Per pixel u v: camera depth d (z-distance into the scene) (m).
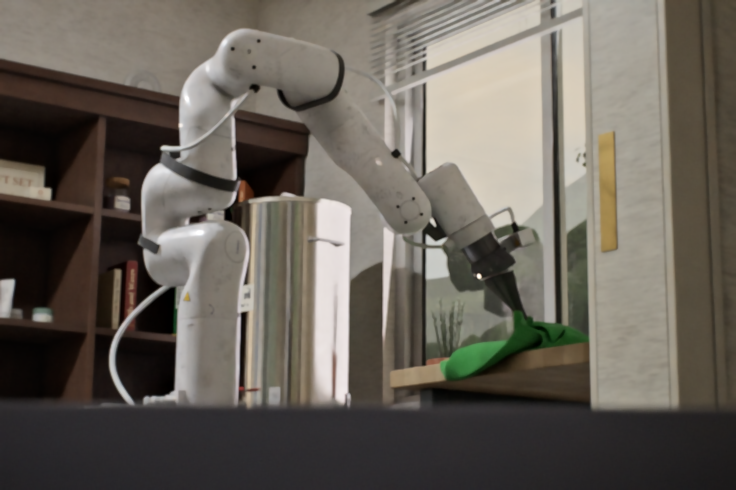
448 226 2.314
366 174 2.253
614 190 1.889
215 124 2.239
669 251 1.799
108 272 4.687
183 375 2.175
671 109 1.835
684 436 0.362
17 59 4.846
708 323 1.809
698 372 1.783
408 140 4.681
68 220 4.633
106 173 4.947
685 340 1.778
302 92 2.226
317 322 4.114
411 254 4.609
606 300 1.875
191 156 2.236
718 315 1.816
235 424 0.367
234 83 2.234
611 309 1.866
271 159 5.095
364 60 4.845
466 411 0.366
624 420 0.364
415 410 0.366
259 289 4.128
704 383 1.786
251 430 0.367
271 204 4.170
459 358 2.250
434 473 0.363
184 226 2.257
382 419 0.366
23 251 4.720
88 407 0.370
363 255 4.698
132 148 4.975
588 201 1.927
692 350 1.783
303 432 0.366
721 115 1.916
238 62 2.197
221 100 2.271
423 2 4.618
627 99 1.893
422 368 2.375
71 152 4.741
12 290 4.386
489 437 0.364
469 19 4.356
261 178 5.207
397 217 2.248
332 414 0.367
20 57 4.854
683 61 1.865
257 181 5.227
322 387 4.085
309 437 0.366
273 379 4.058
